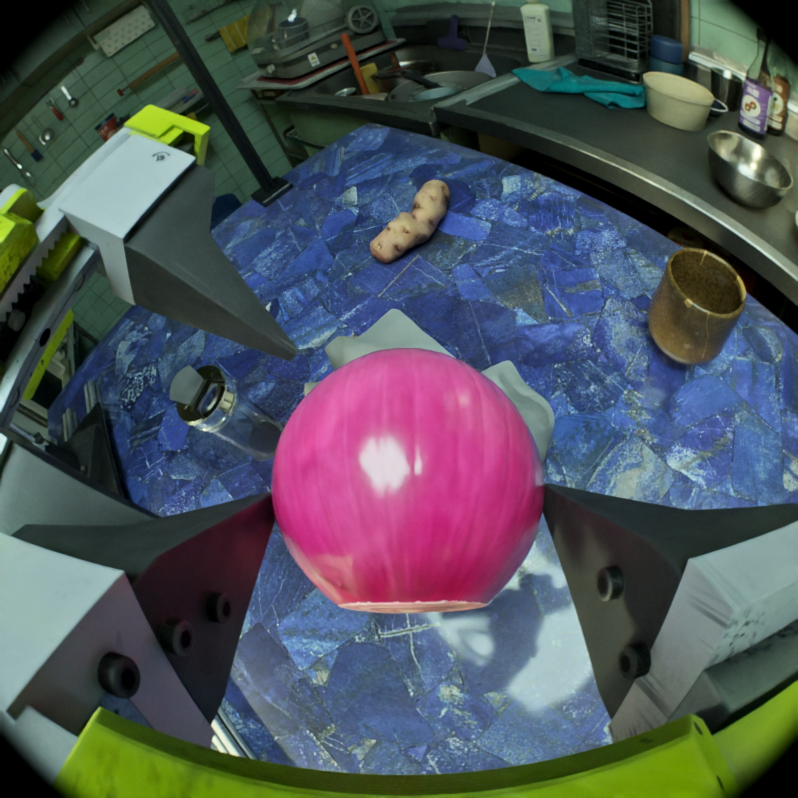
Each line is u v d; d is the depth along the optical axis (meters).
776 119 0.322
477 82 0.812
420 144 0.546
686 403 0.279
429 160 0.516
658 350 0.306
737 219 0.307
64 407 0.523
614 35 0.476
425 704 0.236
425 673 0.248
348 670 0.261
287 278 0.470
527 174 0.451
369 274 0.433
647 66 0.511
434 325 0.379
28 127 0.774
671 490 0.256
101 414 0.439
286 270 0.478
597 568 0.063
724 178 0.298
